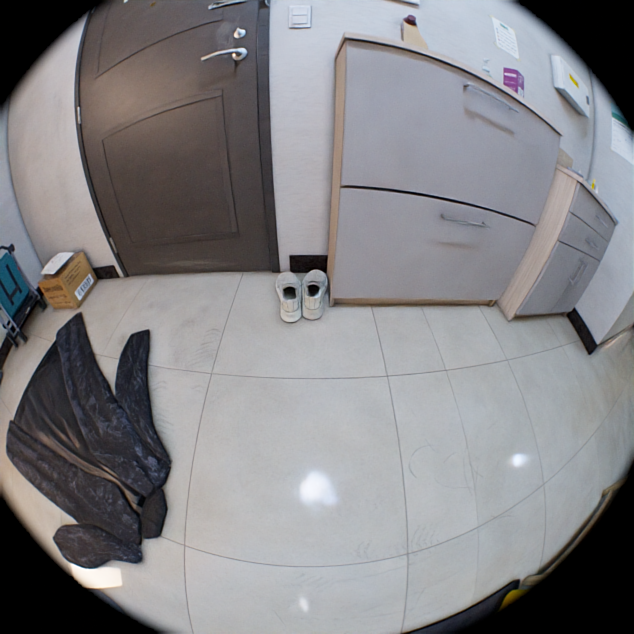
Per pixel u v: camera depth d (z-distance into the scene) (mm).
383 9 266
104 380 621
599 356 586
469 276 803
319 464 519
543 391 574
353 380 713
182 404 625
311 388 694
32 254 841
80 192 700
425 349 793
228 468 495
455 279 817
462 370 713
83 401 529
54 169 538
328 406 649
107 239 925
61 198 680
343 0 253
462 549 245
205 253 1045
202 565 248
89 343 739
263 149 716
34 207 632
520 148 406
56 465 285
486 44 246
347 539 351
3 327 485
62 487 232
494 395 618
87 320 857
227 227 953
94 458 394
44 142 378
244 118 630
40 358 617
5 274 466
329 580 250
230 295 1004
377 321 898
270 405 648
